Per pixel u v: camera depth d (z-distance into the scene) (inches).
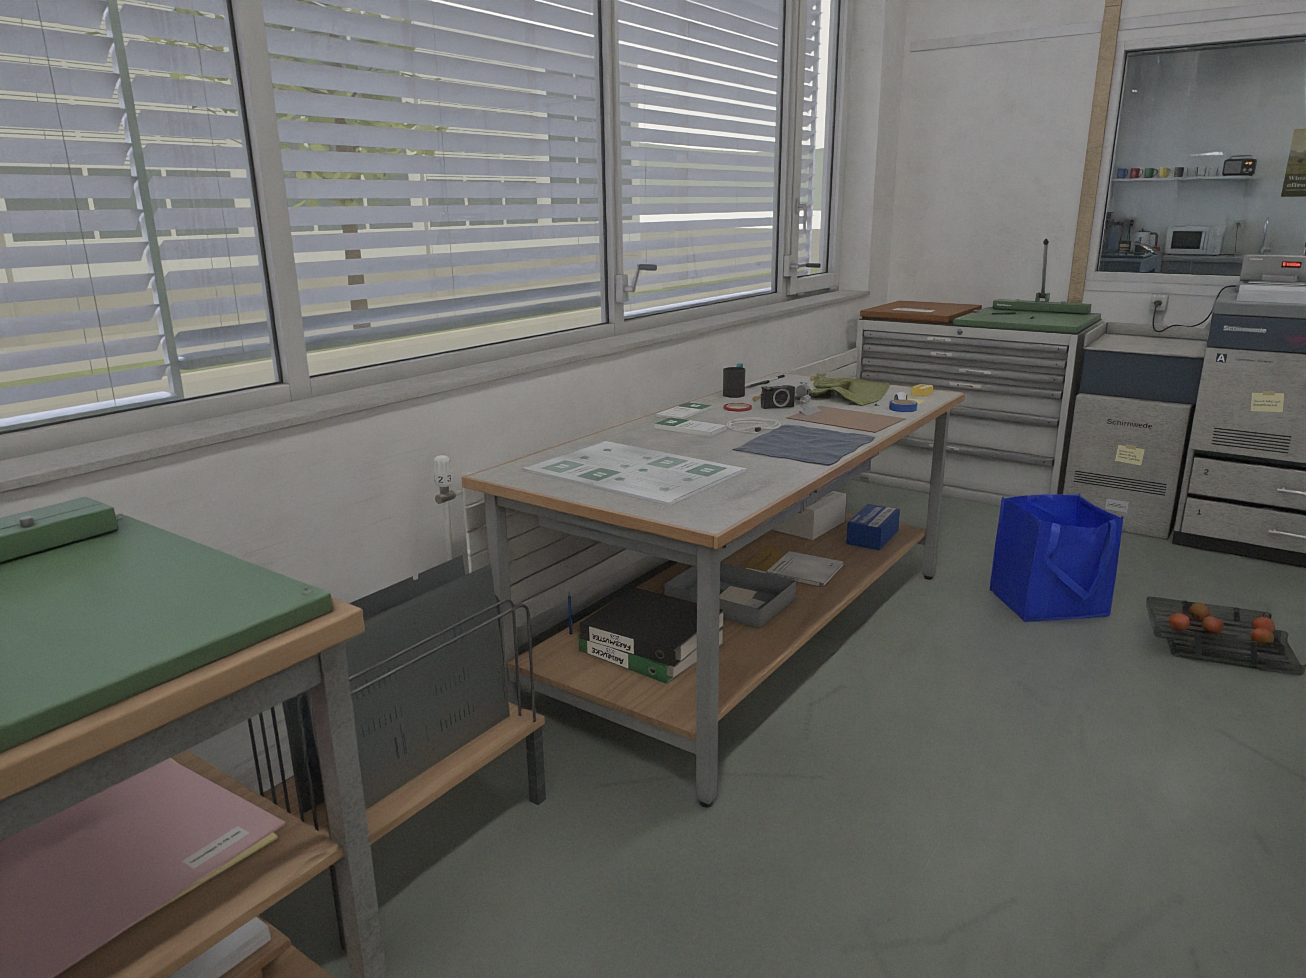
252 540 80.96
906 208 193.35
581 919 73.68
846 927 72.65
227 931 47.25
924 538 137.73
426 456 96.39
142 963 44.80
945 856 80.40
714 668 82.71
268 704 46.81
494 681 83.75
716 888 76.88
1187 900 75.14
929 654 116.10
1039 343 161.41
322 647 47.63
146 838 52.96
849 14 175.01
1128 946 70.57
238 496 79.13
